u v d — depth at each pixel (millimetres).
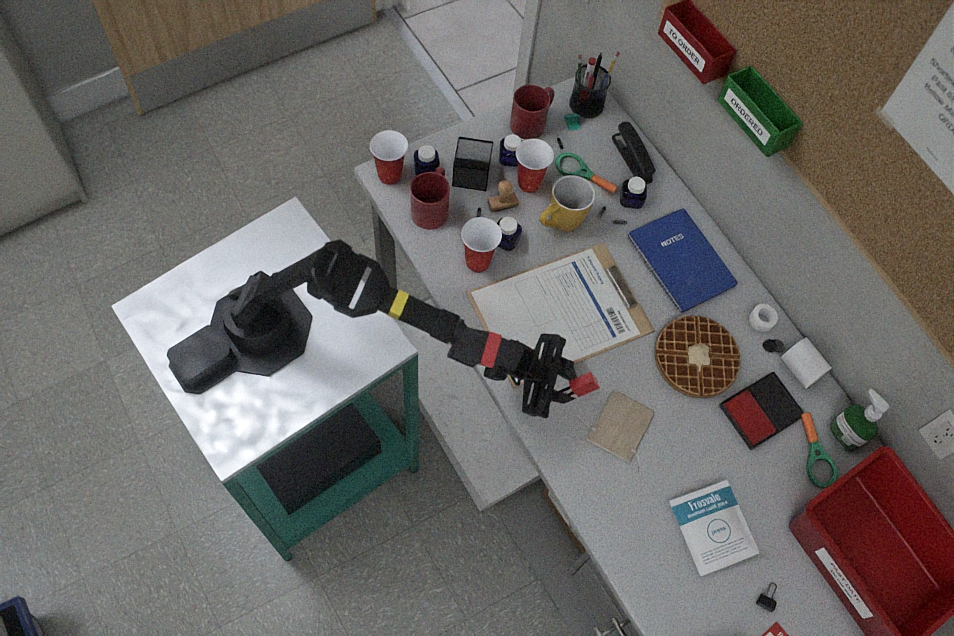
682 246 1808
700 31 1577
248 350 1681
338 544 2382
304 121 3040
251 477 2303
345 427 2278
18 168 2516
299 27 3079
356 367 1704
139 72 2841
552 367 1518
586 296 1750
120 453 2459
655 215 1854
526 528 2293
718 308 1759
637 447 1614
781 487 1591
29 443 2452
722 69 1545
